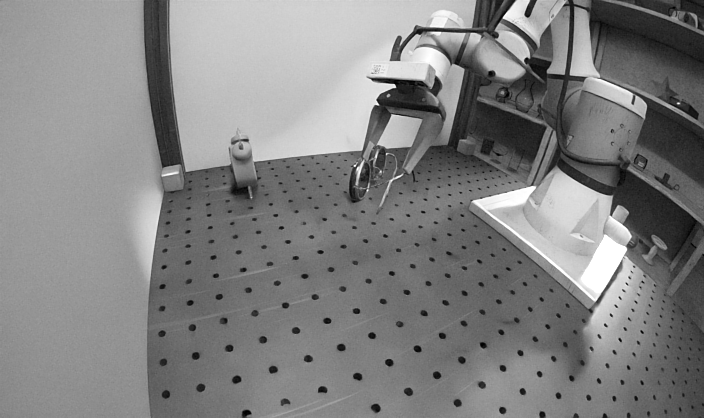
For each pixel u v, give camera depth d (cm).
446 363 17.1
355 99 44.2
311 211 32.1
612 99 18.4
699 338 13.1
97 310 10.3
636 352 15.1
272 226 29.1
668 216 72.0
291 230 28.8
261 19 30.9
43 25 5.5
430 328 19.7
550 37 110.6
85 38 9.9
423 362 17.2
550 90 31.7
